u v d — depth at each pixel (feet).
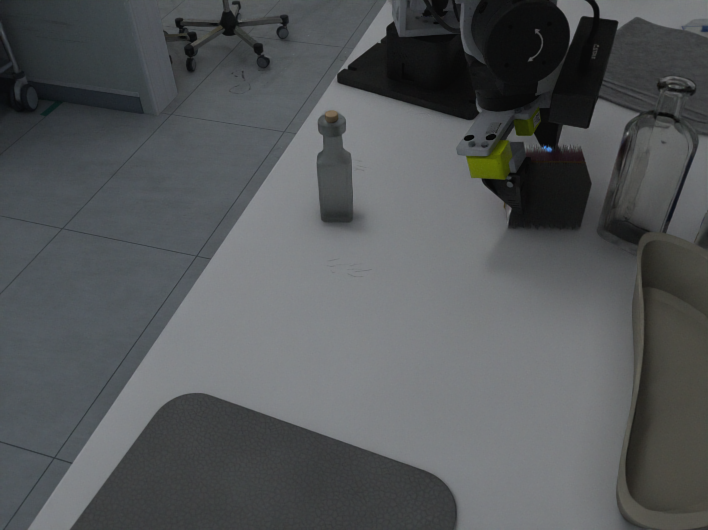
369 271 1.913
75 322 5.807
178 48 9.509
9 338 5.696
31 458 4.865
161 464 1.479
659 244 1.764
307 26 9.914
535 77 1.511
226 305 1.832
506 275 1.887
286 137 7.800
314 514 1.387
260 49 8.834
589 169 2.234
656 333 1.709
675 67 2.657
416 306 1.811
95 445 1.529
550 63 1.494
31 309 5.932
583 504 1.398
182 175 7.315
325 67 8.993
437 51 2.461
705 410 1.542
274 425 1.543
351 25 9.900
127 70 7.908
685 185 2.159
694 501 1.386
